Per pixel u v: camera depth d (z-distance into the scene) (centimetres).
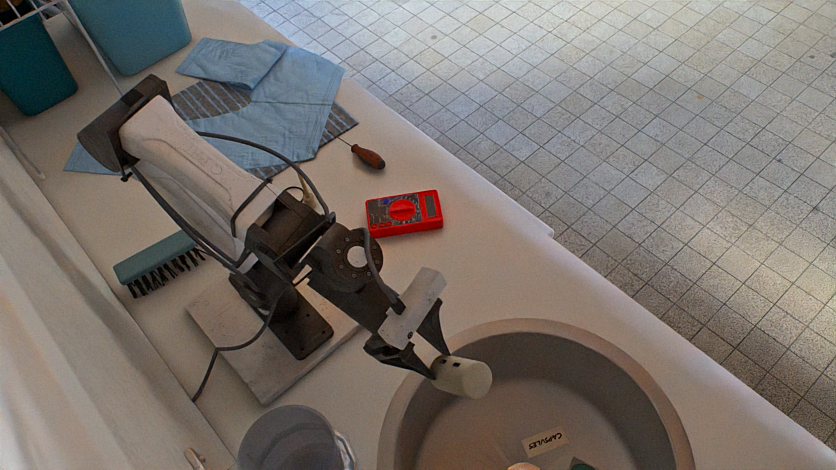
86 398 16.7
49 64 127.1
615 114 242.7
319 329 95.9
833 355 182.7
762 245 205.1
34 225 73.2
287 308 95.9
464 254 104.7
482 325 97.0
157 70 137.7
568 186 224.8
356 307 73.4
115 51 130.7
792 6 270.1
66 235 101.6
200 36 143.3
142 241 111.5
